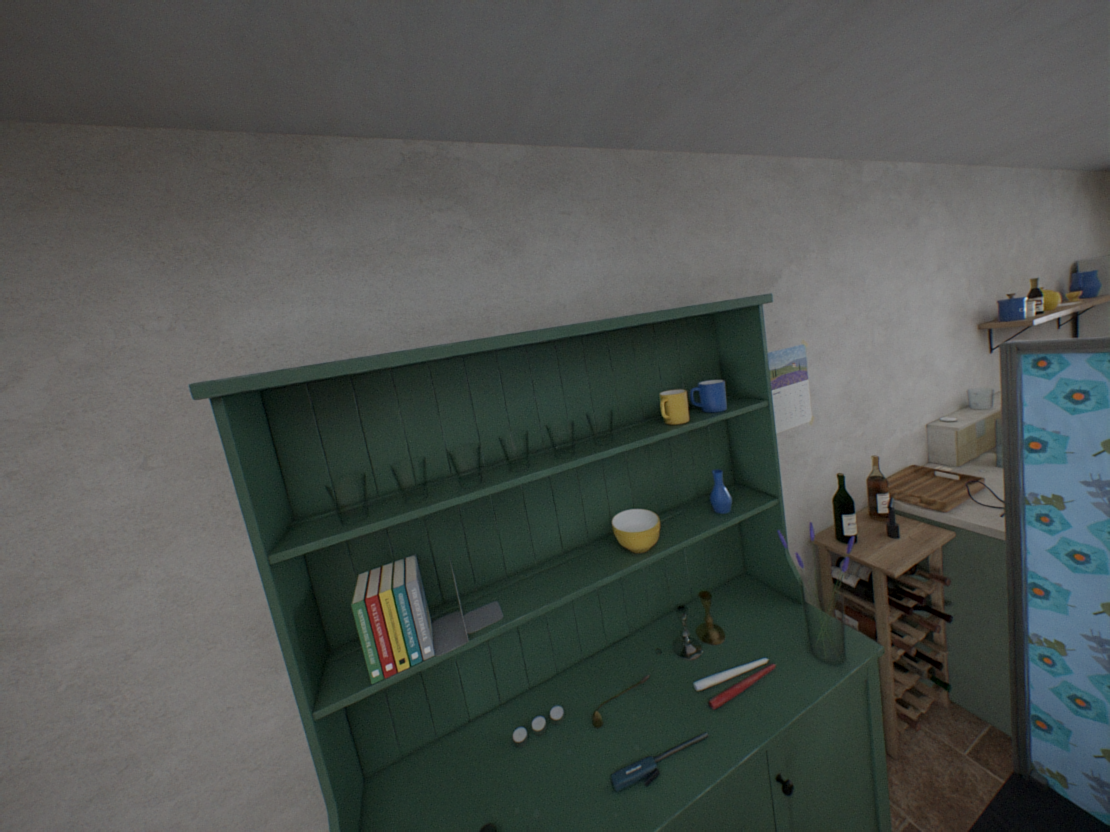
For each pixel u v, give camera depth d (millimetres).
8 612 712
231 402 690
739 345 1266
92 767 767
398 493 909
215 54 626
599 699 1047
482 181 1026
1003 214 2235
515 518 1075
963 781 1387
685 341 1292
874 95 1133
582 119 994
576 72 815
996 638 1472
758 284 1458
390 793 904
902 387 1885
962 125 1483
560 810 814
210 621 833
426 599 987
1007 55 1042
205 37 594
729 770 833
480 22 652
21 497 712
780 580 1309
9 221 692
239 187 821
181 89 683
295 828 915
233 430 675
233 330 828
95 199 735
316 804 931
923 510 1606
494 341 814
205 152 796
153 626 795
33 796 735
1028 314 2109
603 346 1166
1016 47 1011
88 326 738
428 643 824
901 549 1457
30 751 731
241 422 712
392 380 934
